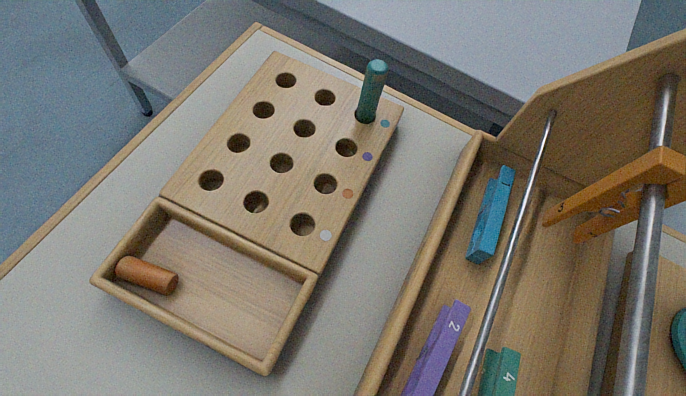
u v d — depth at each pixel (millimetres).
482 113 533
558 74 501
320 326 311
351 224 354
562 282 340
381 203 367
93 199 337
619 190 214
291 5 543
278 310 302
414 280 294
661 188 198
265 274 314
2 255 1025
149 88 1065
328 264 335
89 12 898
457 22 524
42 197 1107
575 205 243
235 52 431
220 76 413
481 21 531
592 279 316
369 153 353
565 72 504
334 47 1187
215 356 293
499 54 505
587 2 578
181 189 317
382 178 379
